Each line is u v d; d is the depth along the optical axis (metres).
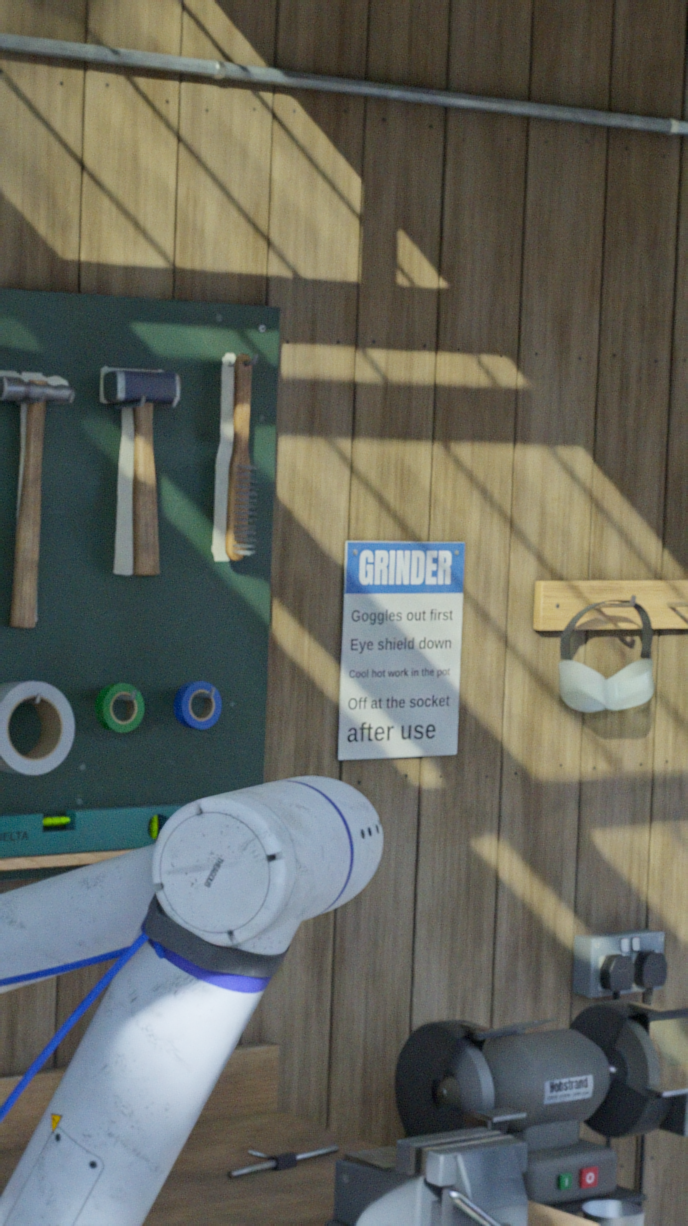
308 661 3.941
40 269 3.642
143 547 3.676
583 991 4.260
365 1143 3.771
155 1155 2.427
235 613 3.835
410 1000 4.101
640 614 4.233
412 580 4.032
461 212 4.044
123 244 3.713
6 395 3.567
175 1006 2.380
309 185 3.883
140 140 3.717
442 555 4.061
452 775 4.110
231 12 3.787
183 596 3.783
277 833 2.331
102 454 3.691
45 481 3.643
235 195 3.812
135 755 3.756
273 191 3.848
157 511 3.749
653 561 4.317
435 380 4.043
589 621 4.220
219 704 3.770
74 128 3.657
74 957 2.604
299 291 3.886
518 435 4.138
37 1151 2.447
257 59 3.817
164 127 3.738
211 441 3.792
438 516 4.060
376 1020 4.061
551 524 4.188
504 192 4.089
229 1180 3.562
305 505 3.919
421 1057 3.868
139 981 2.394
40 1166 2.439
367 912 4.037
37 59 3.617
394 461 4.007
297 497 3.910
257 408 3.832
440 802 4.101
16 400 3.583
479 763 4.139
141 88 3.713
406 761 4.059
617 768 4.304
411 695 4.046
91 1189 2.422
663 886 4.378
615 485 4.259
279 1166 3.613
